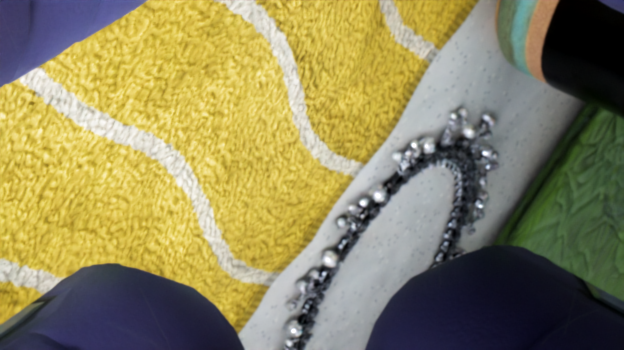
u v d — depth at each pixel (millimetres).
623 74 674
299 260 691
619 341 129
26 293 541
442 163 745
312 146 631
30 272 537
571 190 838
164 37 523
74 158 521
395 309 139
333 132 637
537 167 835
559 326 131
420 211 757
